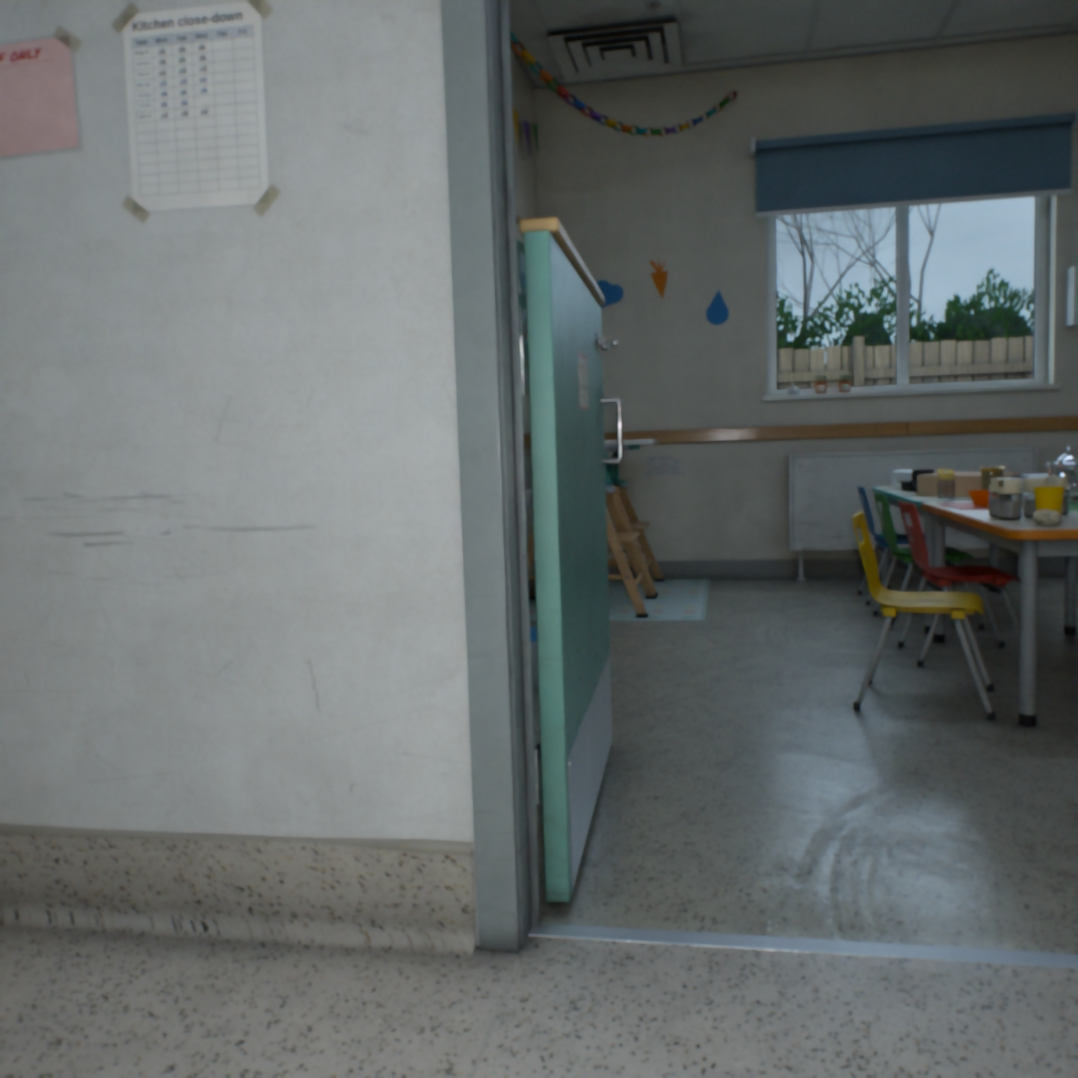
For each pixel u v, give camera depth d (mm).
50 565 1577
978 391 5114
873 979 1373
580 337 1916
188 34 1448
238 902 1567
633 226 5372
